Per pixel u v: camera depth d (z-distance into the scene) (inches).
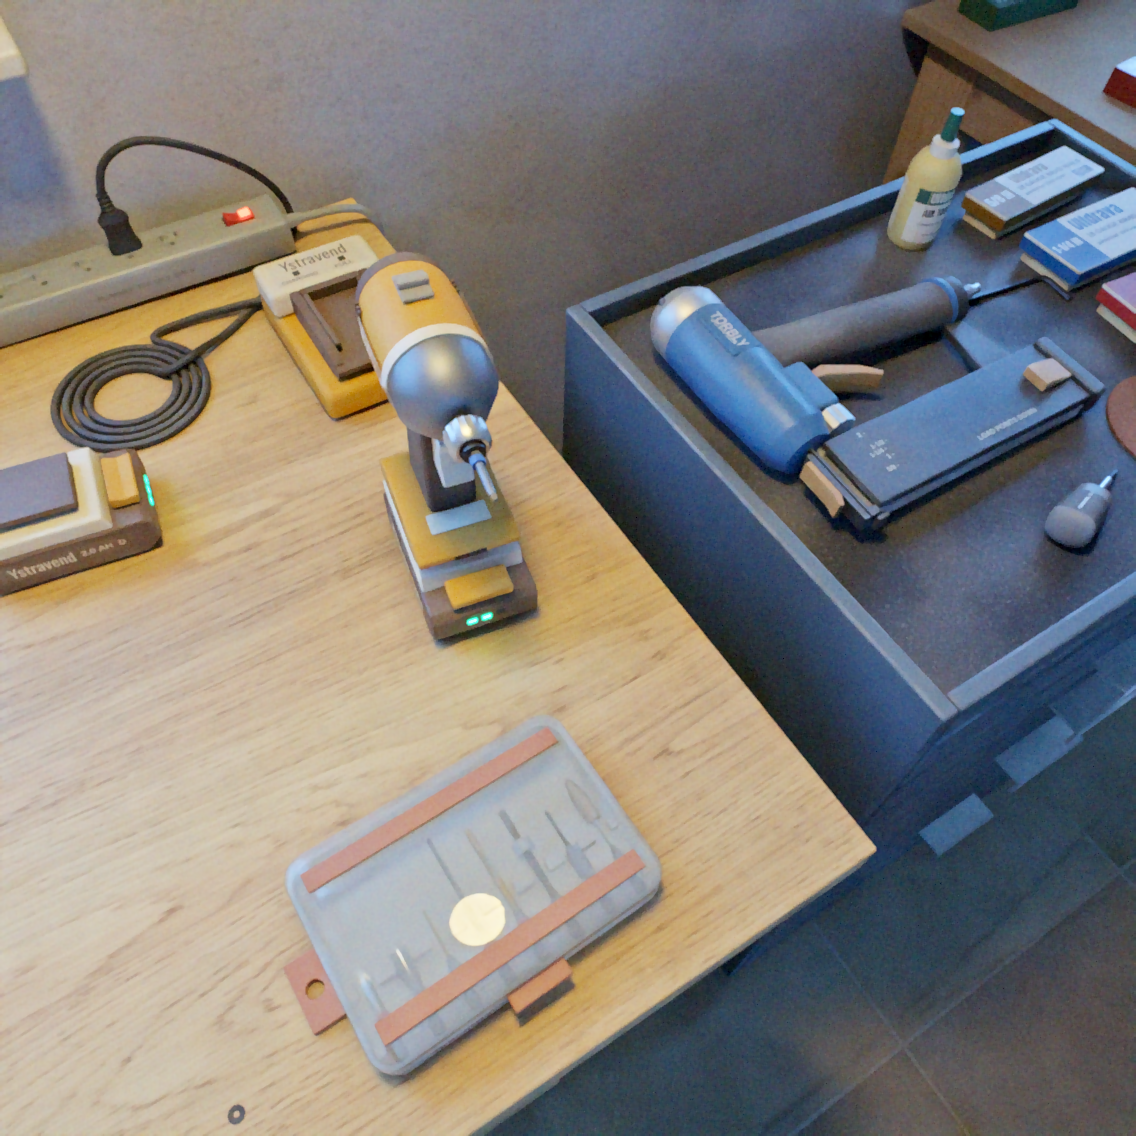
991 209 33.38
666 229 48.71
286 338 29.63
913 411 27.06
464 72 36.06
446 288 19.86
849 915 53.60
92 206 32.16
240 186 34.51
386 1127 18.16
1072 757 59.66
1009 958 52.49
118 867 20.90
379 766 22.45
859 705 24.80
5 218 30.93
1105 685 33.15
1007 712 27.11
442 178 39.01
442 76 35.68
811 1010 50.64
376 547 26.20
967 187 35.95
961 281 32.62
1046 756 36.68
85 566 25.27
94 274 30.42
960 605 24.74
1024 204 33.57
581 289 48.52
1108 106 41.14
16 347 30.46
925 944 52.79
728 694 23.82
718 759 22.79
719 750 22.92
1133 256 32.74
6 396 29.18
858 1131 47.43
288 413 29.08
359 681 23.75
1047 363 28.35
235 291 32.36
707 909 20.72
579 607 25.22
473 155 39.01
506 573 23.75
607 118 41.39
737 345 26.73
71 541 24.44
